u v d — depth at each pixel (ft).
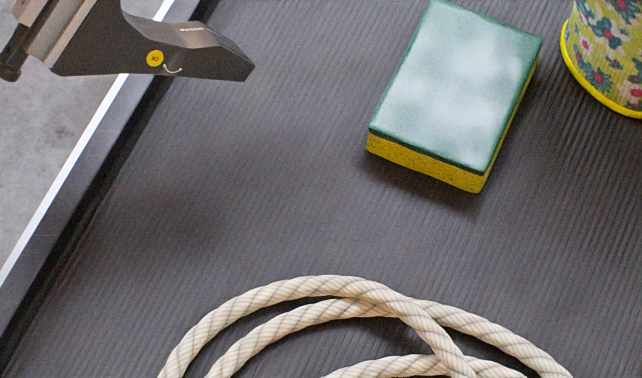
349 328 2.025
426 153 2.072
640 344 2.020
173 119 2.173
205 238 2.084
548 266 2.073
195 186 2.122
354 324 2.028
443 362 1.943
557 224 2.103
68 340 2.010
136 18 1.877
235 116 2.177
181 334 2.017
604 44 2.088
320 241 2.085
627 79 2.106
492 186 2.130
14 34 1.786
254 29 2.248
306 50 2.232
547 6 2.277
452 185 2.130
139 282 2.051
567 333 2.026
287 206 2.110
